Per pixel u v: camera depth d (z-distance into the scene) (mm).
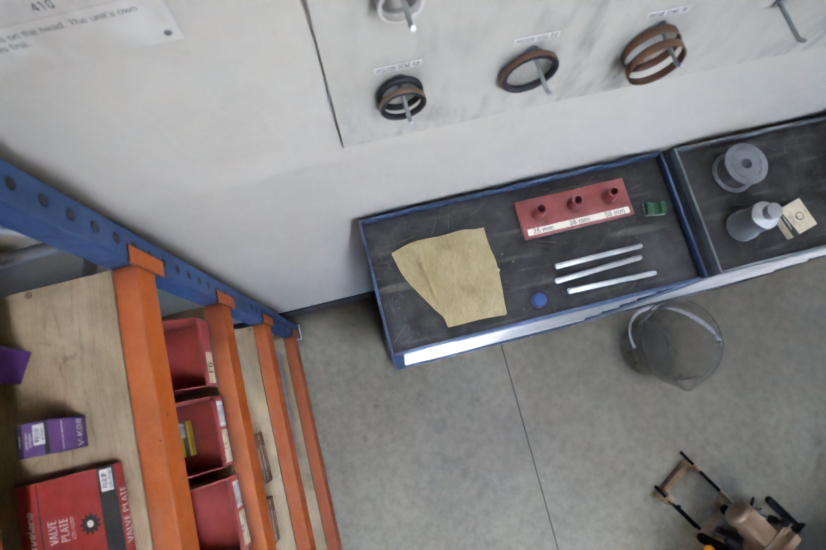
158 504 691
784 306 2011
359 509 1857
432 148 853
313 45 537
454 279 1065
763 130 1119
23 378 720
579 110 845
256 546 1015
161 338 780
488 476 1882
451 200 1081
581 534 1845
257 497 1034
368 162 846
